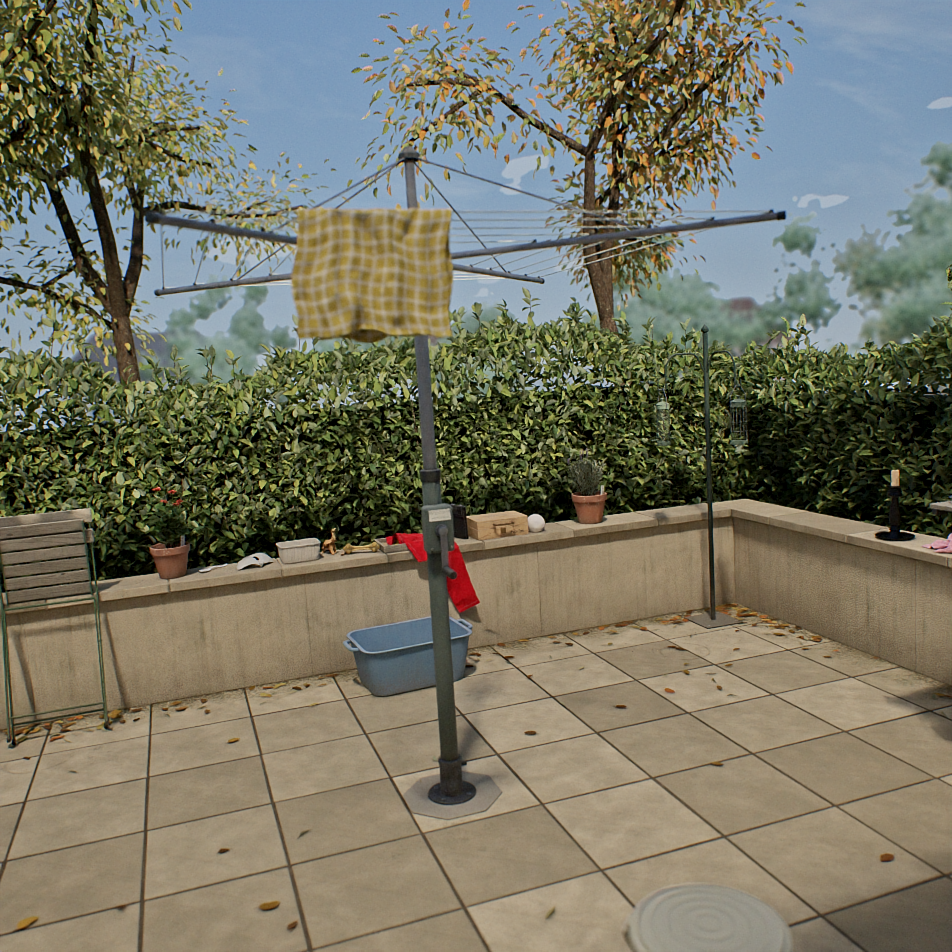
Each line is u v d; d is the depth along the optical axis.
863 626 4.021
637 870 2.443
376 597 4.241
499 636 4.478
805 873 2.378
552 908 2.284
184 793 3.065
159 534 3.930
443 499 4.815
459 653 3.952
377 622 4.254
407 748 3.317
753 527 4.722
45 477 4.118
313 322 1.891
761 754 3.089
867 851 2.462
